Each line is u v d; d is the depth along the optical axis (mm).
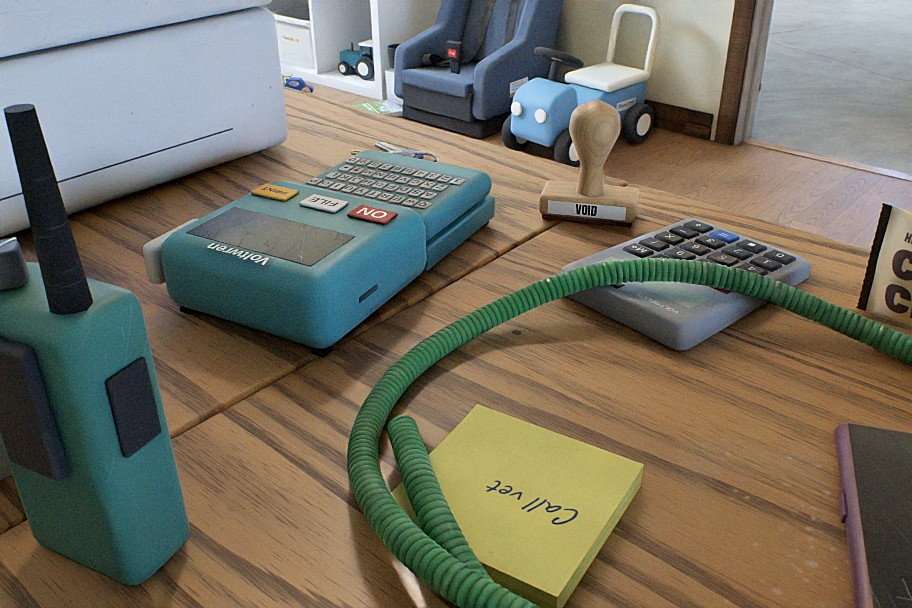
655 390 403
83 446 270
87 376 258
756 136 2962
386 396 381
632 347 435
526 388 406
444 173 544
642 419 385
